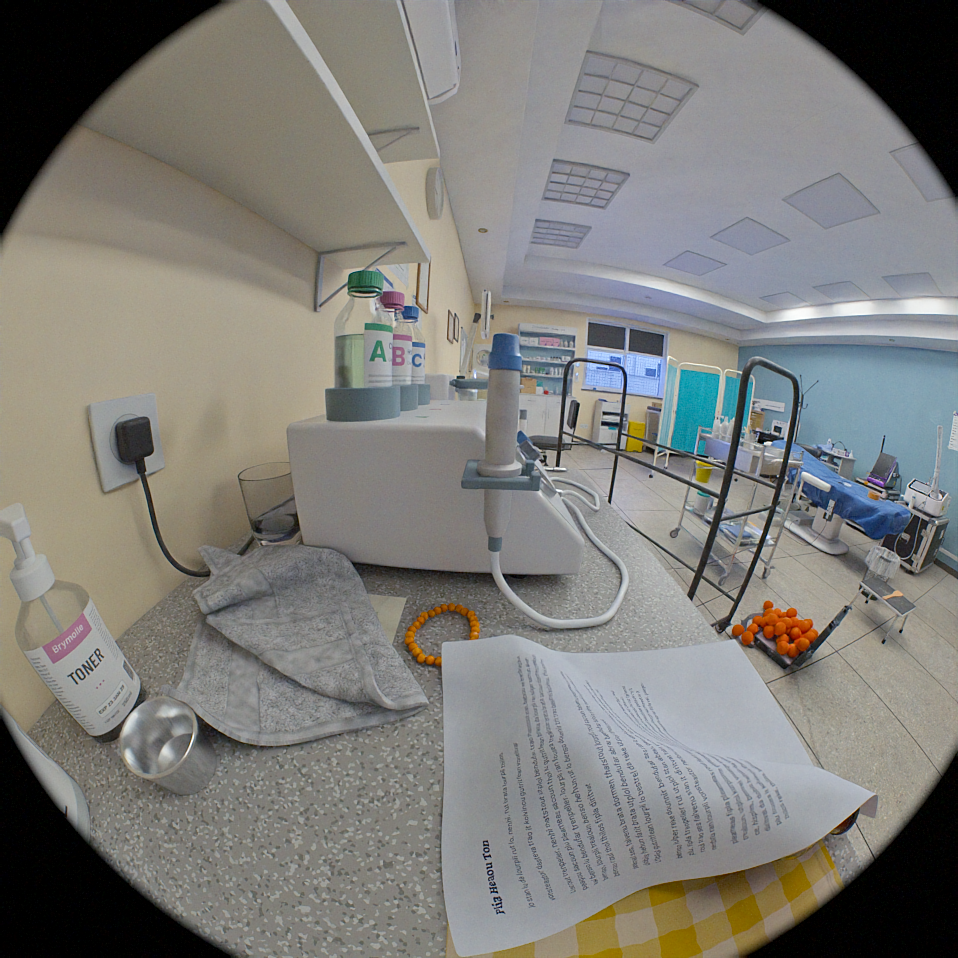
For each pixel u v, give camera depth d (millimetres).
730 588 1568
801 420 3613
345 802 103
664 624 254
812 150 555
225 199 222
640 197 1845
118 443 164
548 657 206
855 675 683
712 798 68
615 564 361
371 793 112
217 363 305
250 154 165
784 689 802
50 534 92
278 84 89
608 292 4238
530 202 1986
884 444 2035
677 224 2109
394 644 231
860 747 366
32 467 75
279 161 194
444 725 164
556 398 5057
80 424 125
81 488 129
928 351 1136
